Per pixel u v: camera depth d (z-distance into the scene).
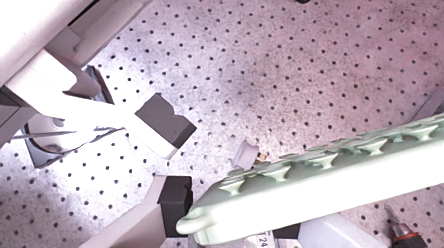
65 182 0.322
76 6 0.057
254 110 0.338
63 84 0.060
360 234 0.061
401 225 0.283
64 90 0.060
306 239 0.075
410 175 0.058
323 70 0.349
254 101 0.341
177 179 0.085
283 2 0.373
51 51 0.065
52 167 0.327
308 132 0.330
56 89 0.060
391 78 0.344
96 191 0.319
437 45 0.354
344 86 0.343
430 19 0.363
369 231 0.303
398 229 0.283
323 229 0.067
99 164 0.326
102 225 0.310
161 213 0.075
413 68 0.347
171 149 0.069
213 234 0.061
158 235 0.077
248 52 0.357
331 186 0.060
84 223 0.311
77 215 0.313
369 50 0.354
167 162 0.326
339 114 0.335
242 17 0.369
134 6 0.084
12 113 0.068
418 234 0.273
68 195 0.319
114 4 0.082
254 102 0.341
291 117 0.335
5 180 0.324
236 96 0.343
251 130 0.332
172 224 0.078
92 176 0.325
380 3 0.370
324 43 0.358
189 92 0.346
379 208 0.308
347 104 0.338
